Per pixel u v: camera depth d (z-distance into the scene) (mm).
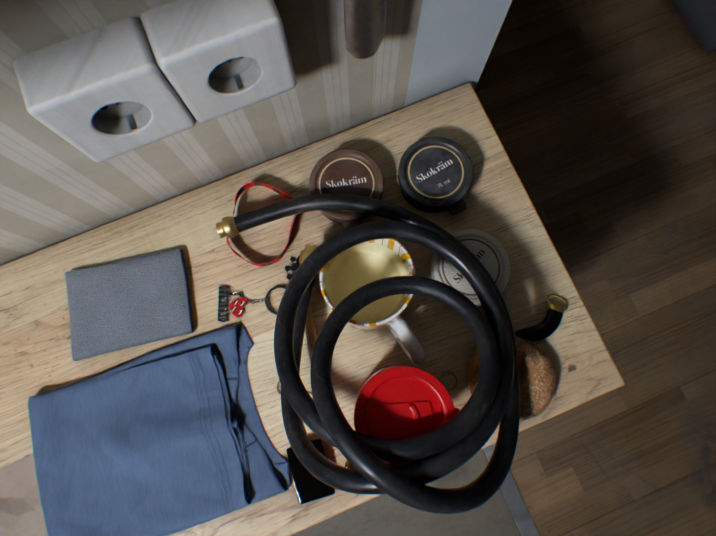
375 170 532
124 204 535
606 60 1433
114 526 480
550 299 533
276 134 525
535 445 1220
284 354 421
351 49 379
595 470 1207
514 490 1196
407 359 522
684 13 1451
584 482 1202
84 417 501
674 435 1222
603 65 1429
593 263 1311
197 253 547
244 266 543
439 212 554
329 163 536
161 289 527
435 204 524
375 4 336
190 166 515
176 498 485
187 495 485
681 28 1452
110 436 490
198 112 367
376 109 564
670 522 1182
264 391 516
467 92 584
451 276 510
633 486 1199
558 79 1422
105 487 489
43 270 544
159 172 502
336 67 453
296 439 430
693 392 1242
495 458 420
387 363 521
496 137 572
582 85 1417
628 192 1351
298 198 512
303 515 491
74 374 521
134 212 562
